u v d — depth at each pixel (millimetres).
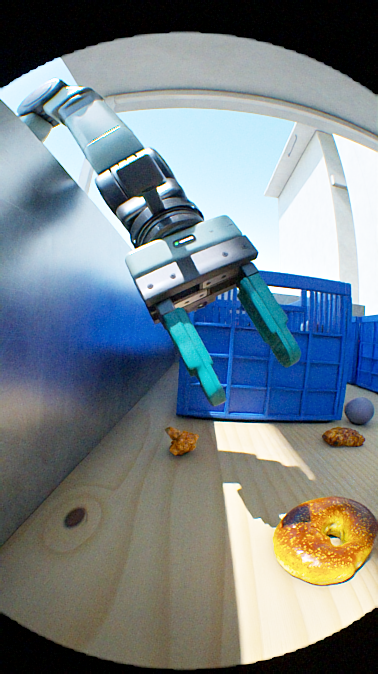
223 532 201
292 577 133
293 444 416
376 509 198
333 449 383
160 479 296
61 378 264
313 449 390
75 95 228
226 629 88
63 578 121
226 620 97
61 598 99
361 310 1568
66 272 254
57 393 255
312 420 539
